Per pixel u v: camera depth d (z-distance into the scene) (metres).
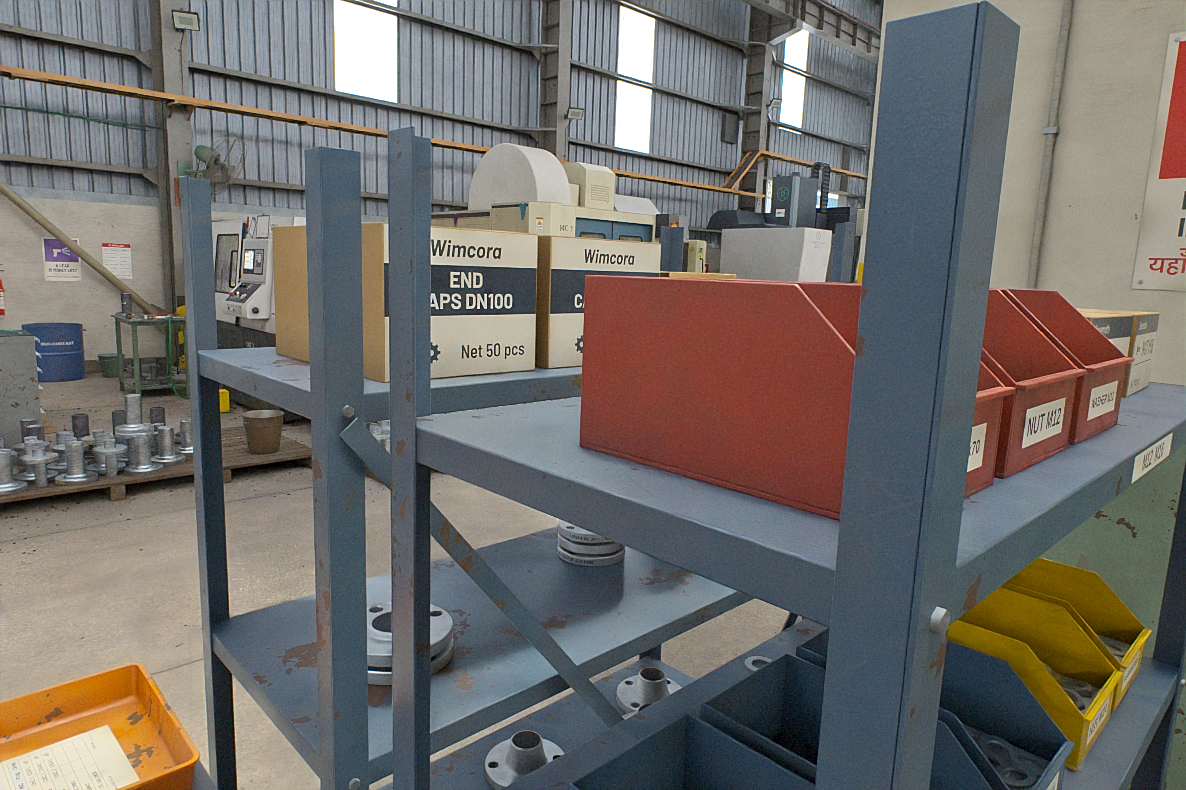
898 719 0.315
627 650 1.072
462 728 0.878
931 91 0.283
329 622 0.741
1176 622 1.053
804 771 0.627
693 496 0.432
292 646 1.023
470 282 0.853
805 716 0.794
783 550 0.354
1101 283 1.890
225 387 7.377
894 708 0.315
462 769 1.381
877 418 0.310
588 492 0.450
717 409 0.450
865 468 0.315
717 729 0.665
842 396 0.390
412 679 0.625
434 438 0.573
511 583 1.253
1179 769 1.858
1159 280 1.801
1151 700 0.967
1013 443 0.498
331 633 0.740
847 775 0.334
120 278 9.015
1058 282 1.959
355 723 0.772
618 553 1.357
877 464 0.311
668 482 0.459
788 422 0.415
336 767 0.764
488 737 1.478
